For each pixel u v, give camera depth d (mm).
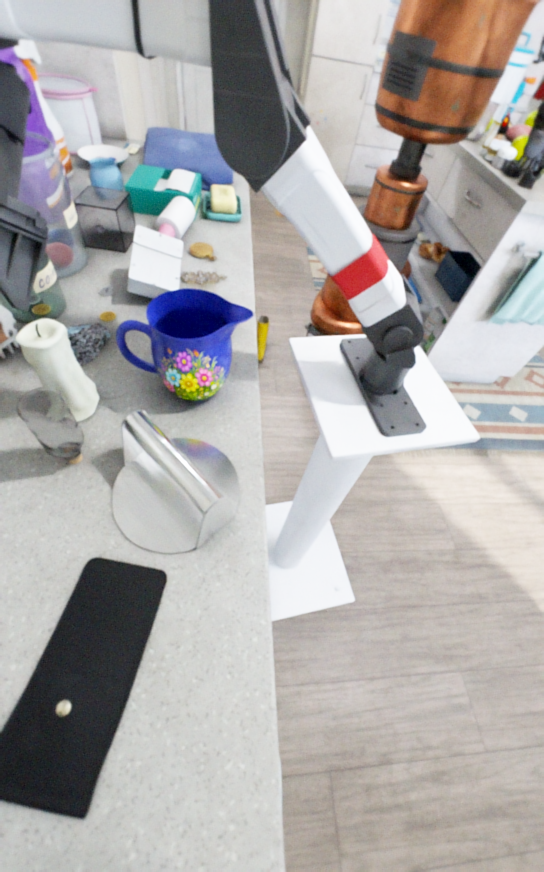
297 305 2207
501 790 961
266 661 305
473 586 1287
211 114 3275
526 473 1637
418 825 900
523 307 1438
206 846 238
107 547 344
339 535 1337
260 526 377
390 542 1347
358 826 885
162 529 360
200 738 270
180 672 293
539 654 1179
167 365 395
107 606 307
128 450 386
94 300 566
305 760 945
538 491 1584
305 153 300
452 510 1467
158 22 255
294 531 958
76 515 359
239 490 397
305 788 913
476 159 1408
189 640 307
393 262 1528
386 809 909
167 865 231
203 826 244
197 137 951
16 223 341
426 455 1624
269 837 244
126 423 350
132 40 265
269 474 1456
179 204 697
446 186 1626
